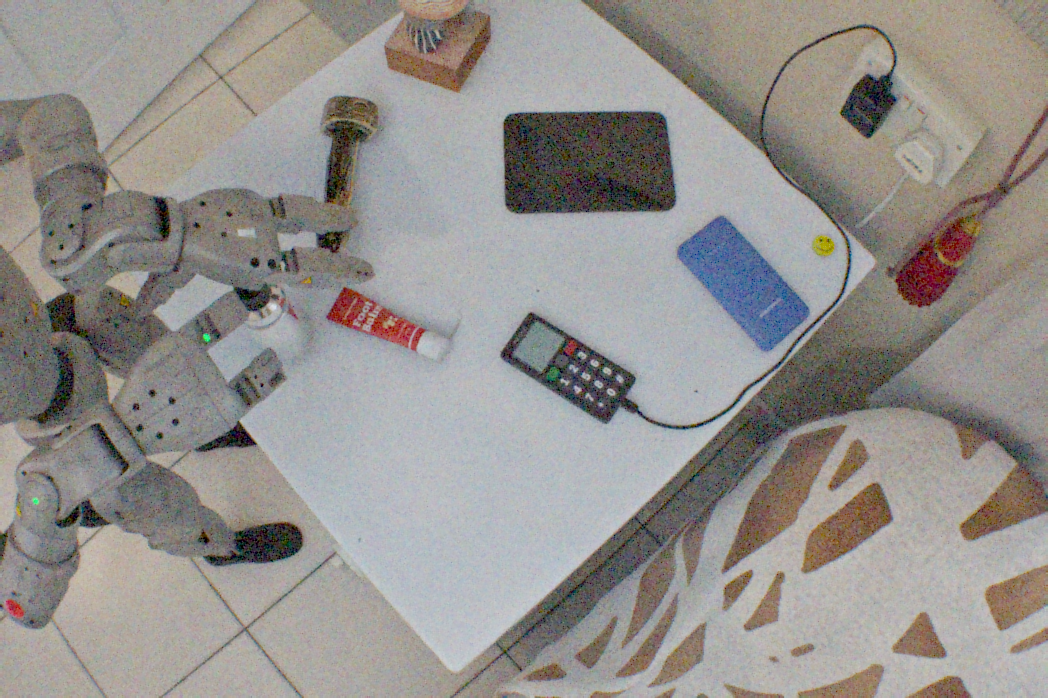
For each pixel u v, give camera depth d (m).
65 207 0.636
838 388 1.341
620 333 0.867
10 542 0.631
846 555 0.776
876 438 0.836
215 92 2.036
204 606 1.618
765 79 0.986
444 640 0.770
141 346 1.158
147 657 1.581
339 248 0.893
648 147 0.929
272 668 1.574
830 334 1.256
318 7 2.108
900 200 0.924
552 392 0.849
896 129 0.799
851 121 0.807
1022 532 0.688
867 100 0.767
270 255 0.693
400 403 0.850
